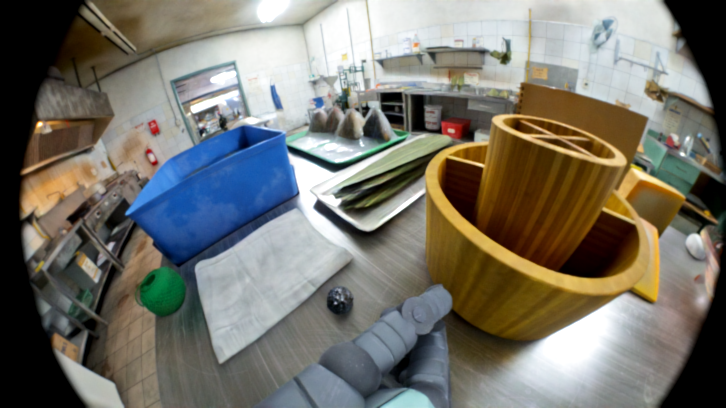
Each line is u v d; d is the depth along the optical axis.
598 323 0.108
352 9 2.669
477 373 0.118
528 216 0.119
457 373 0.122
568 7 0.828
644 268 0.053
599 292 0.059
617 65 0.777
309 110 4.496
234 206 0.295
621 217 0.093
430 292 0.084
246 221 0.324
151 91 2.138
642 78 0.615
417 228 0.279
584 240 0.128
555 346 0.113
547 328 0.097
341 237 0.281
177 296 0.173
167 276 0.171
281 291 0.199
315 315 0.185
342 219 0.314
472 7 1.548
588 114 0.179
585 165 0.076
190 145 3.224
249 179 0.299
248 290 0.207
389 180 0.356
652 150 0.710
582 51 0.999
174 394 0.087
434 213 0.148
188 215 0.235
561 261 0.124
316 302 0.198
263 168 0.311
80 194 0.944
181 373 0.110
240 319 0.173
